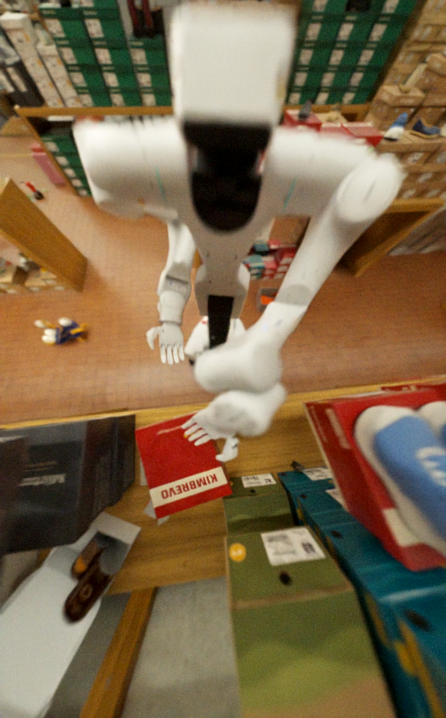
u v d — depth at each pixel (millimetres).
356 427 286
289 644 218
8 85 1624
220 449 609
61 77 1611
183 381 1493
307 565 271
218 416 203
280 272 1880
